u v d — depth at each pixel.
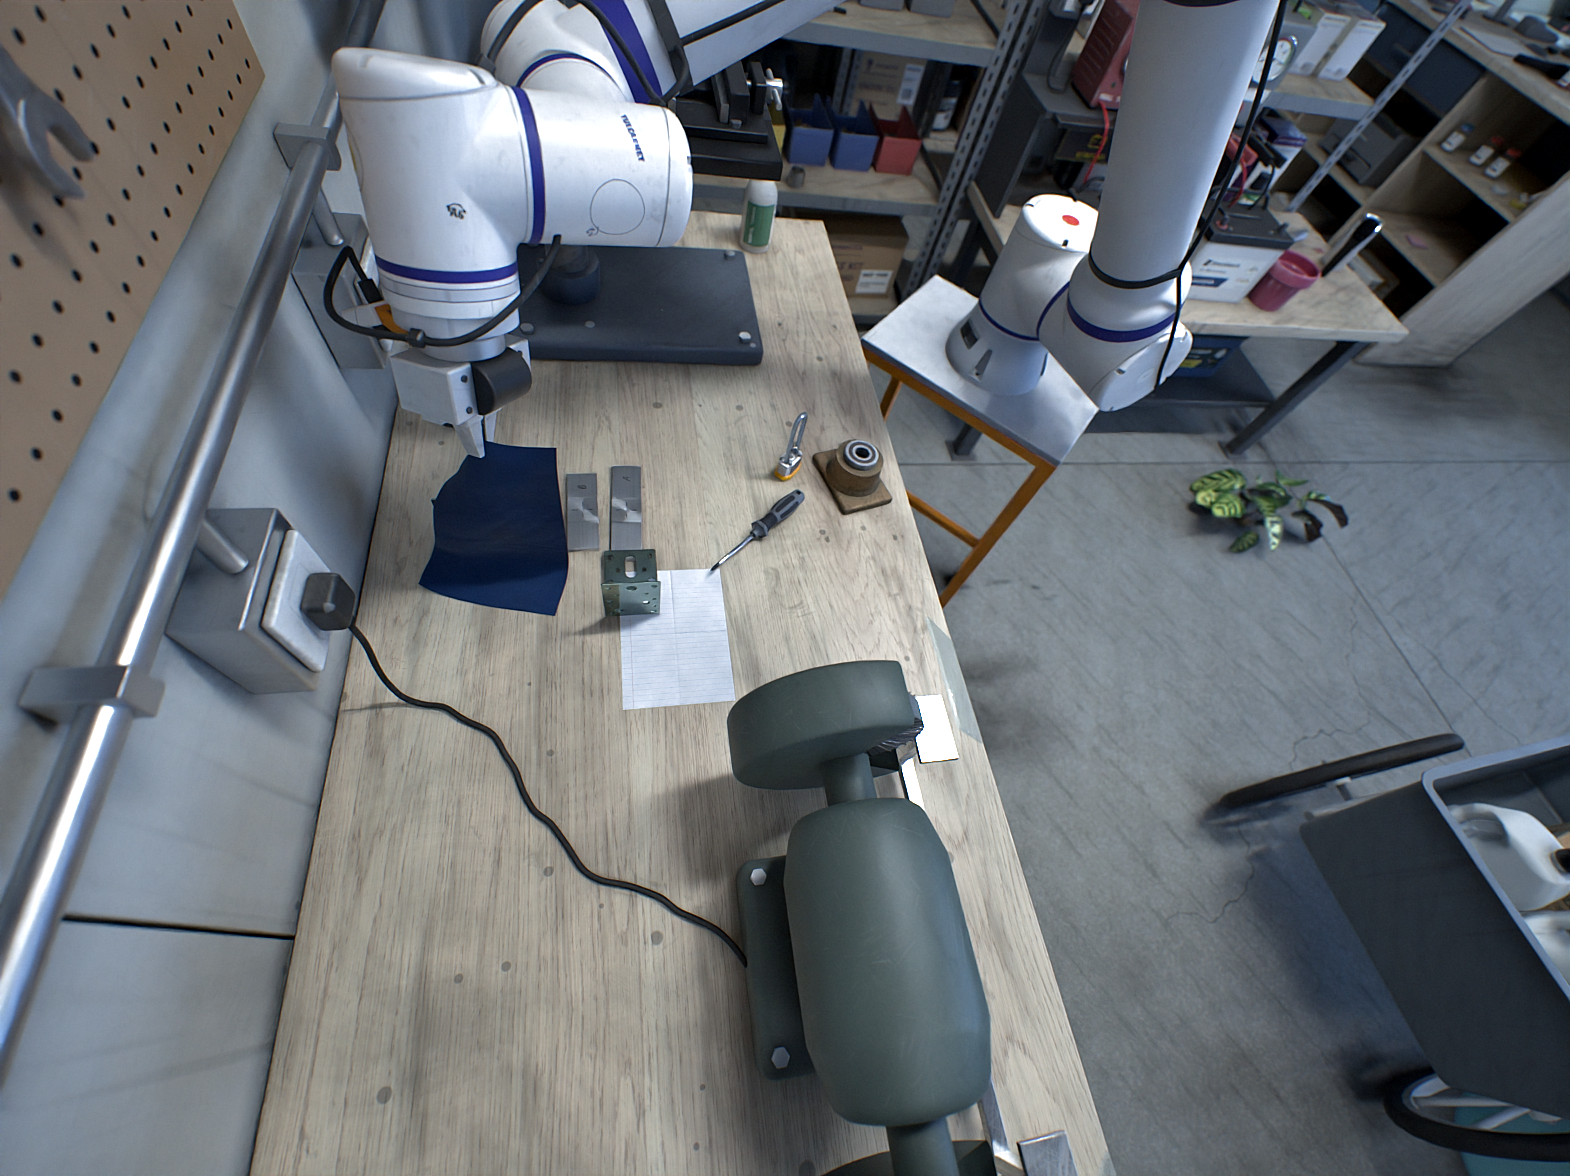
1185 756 1.825
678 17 0.530
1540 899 1.196
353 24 0.723
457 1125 0.519
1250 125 0.649
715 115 0.789
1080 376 1.034
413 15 1.038
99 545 0.380
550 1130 0.527
